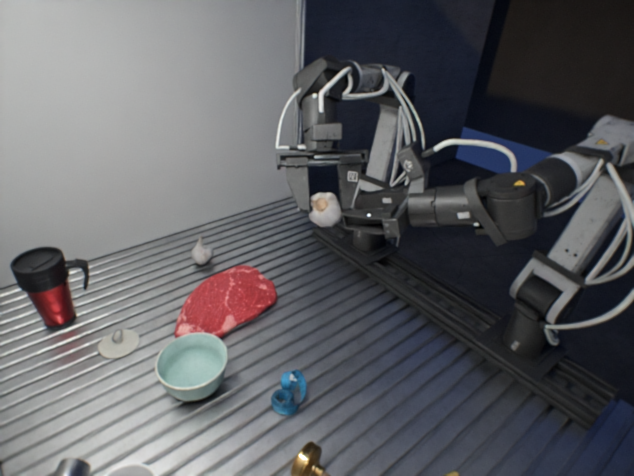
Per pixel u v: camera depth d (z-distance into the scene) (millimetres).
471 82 3427
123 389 729
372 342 853
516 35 3908
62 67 827
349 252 1055
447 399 737
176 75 973
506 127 4259
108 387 731
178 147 1057
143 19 877
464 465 649
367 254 1044
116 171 986
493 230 528
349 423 691
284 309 919
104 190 989
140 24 878
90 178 956
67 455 627
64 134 882
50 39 794
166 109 994
